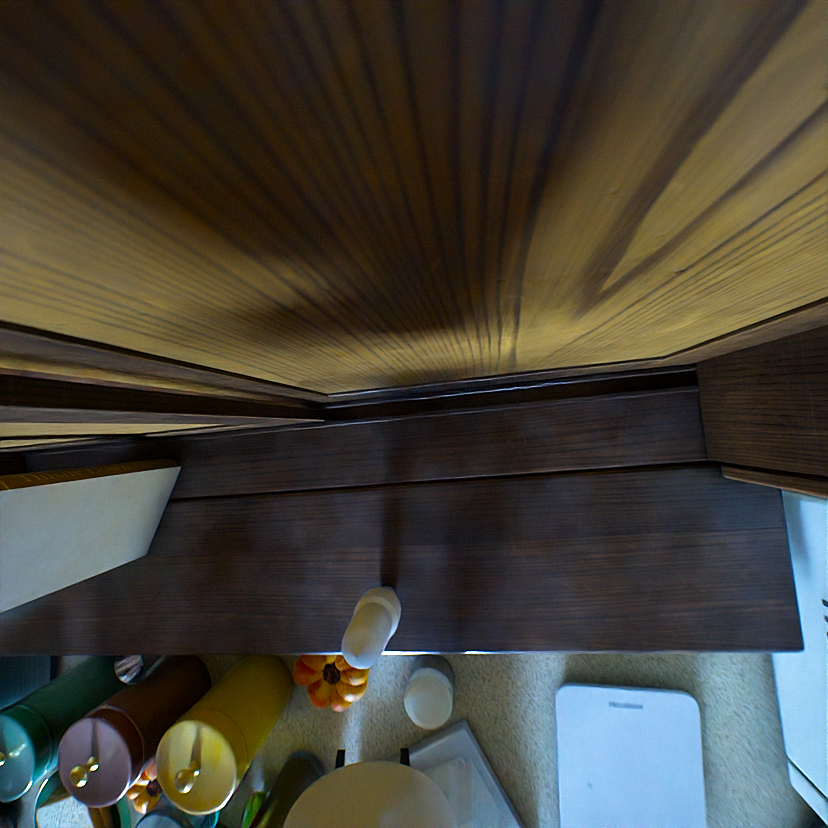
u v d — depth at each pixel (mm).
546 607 394
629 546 384
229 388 269
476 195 76
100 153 57
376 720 515
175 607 458
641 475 385
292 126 56
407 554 418
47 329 129
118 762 423
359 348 200
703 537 374
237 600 447
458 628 406
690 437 380
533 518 400
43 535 332
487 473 409
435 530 415
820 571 360
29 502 310
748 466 337
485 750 491
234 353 186
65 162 58
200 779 407
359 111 54
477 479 413
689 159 71
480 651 402
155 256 88
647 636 378
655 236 102
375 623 327
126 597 469
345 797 142
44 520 327
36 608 488
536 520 399
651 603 379
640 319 193
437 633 409
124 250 85
